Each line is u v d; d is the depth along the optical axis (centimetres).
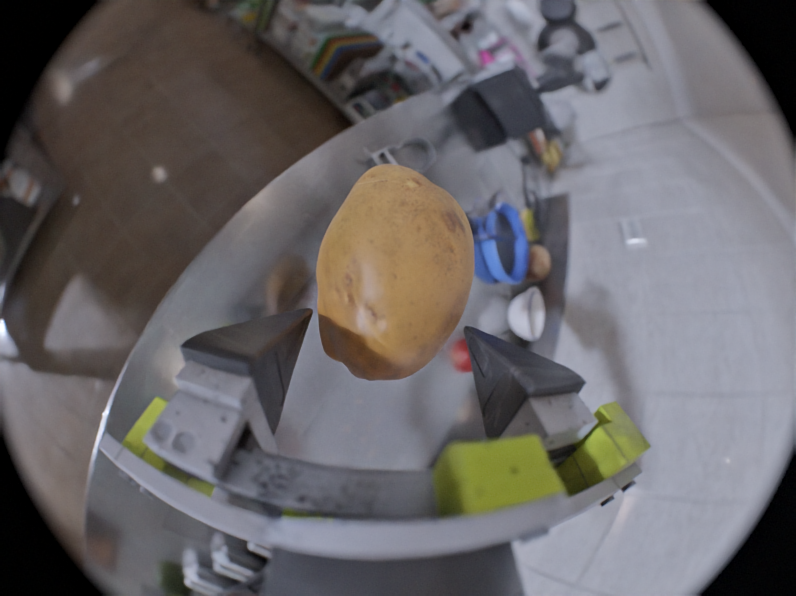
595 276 52.3
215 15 47.4
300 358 22.3
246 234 19.1
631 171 59.2
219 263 17.5
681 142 39.7
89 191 33.8
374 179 9.7
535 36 61.6
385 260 7.8
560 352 48.0
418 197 8.8
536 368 6.8
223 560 9.8
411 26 84.7
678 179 38.6
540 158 76.1
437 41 89.6
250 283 19.4
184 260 71.9
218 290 17.4
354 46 74.6
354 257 8.1
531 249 56.9
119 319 50.3
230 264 18.2
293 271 22.2
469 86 49.2
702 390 16.6
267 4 48.2
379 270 7.8
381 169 10.1
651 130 57.6
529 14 39.8
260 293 20.0
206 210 77.3
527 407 5.7
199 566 8.1
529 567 18.9
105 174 38.7
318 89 108.0
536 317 50.4
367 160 27.9
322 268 9.4
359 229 8.3
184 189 69.2
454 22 54.3
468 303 40.0
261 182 93.2
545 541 21.5
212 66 62.7
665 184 43.2
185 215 70.9
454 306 9.2
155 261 62.8
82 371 32.7
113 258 48.1
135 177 51.2
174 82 51.0
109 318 46.6
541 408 5.4
